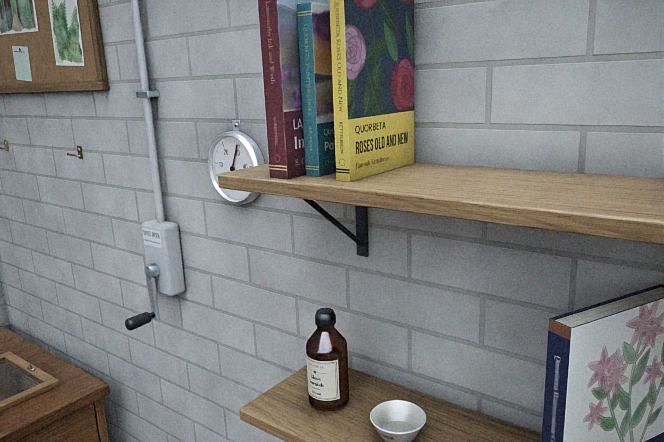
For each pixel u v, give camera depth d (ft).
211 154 3.255
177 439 4.338
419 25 2.349
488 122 2.259
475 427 2.471
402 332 2.763
